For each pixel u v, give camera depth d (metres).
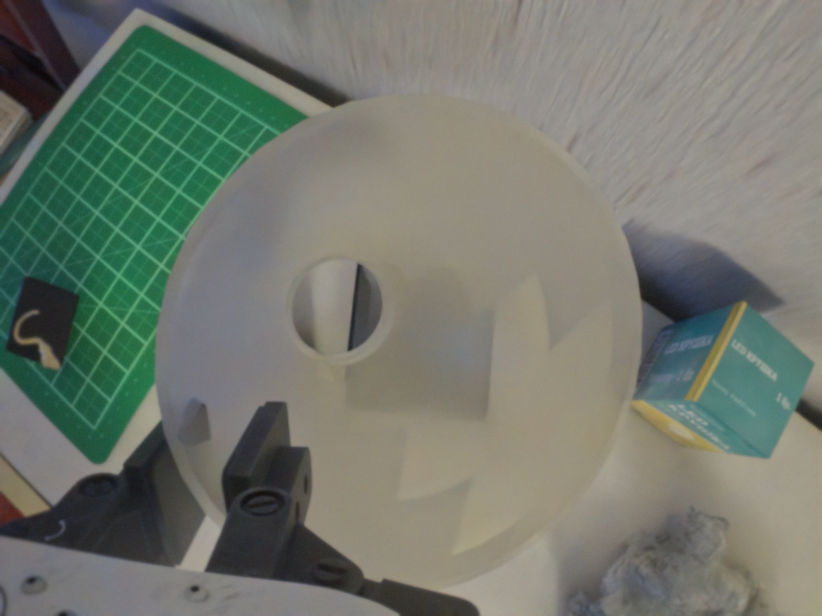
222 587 0.073
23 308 0.358
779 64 0.160
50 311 0.358
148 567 0.075
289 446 0.140
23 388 0.370
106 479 0.111
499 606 0.349
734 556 0.351
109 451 0.363
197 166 0.397
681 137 0.235
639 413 0.364
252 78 0.411
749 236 0.265
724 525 0.337
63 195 0.395
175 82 0.409
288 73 0.447
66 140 0.403
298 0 0.322
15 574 0.066
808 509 0.355
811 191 0.202
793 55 0.152
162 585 0.071
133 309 0.380
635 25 0.192
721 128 0.211
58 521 0.092
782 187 0.215
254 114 0.403
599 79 0.237
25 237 0.390
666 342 0.351
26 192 0.396
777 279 0.279
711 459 0.364
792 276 0.266
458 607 0.089
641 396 0.334
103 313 0.379
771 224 0.243
